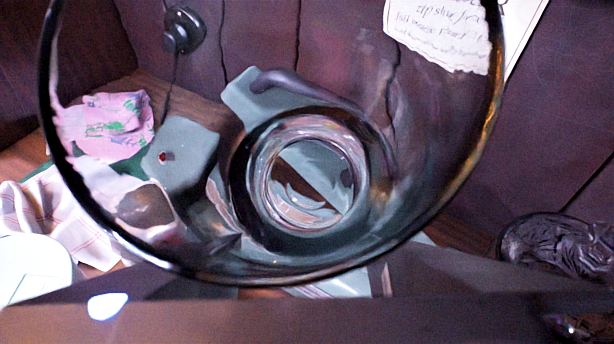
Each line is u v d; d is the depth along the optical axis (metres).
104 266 0.423
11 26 0.473
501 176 0.416
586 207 0.386
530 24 0.308
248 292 0.417
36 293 0.231
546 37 0.309
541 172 0.388
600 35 0.289
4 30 0.468
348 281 0.358
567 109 0.336
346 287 0.355
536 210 0.420
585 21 0.288
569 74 0.318
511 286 0.058
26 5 0.478
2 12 0.458
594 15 0.283
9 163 0.516
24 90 0.520
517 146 0.384
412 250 0.098
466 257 0.086
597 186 0.366
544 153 0.373
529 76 0.335
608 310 0.054
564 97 0.331
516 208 0.432
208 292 0.095
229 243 0.125
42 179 0.485
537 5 0.297
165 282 0.066
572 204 0.392
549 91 0.334
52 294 0.059
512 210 0.437
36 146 0.538
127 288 0.062
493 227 0.468
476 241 0.472
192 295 0.080
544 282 0.060
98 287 0.063
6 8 0.460
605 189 0.364
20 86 0.513
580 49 0.302
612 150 0.338
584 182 0.371
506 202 0.434
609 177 0.354
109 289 0.061
